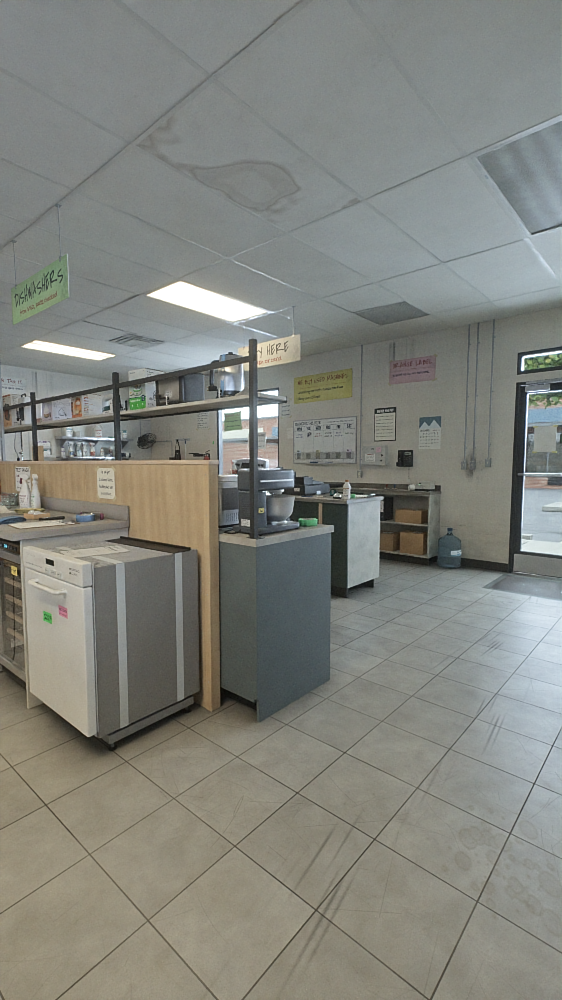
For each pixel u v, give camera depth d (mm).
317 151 2430
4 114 2184
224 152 2437
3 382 7699
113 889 1401
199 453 8843
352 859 1502
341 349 6636
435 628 3562
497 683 2683
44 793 1804
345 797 1775
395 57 1874
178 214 3039
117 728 2046
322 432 6929
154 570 2142
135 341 6133
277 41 1805
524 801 1758
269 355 5070
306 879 1431
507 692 2579
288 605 2400
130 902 1360
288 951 1225
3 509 3373
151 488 2610
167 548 2329
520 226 3211
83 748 2082
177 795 1787
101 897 1376
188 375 2578
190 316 5147
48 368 7999
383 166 2555
